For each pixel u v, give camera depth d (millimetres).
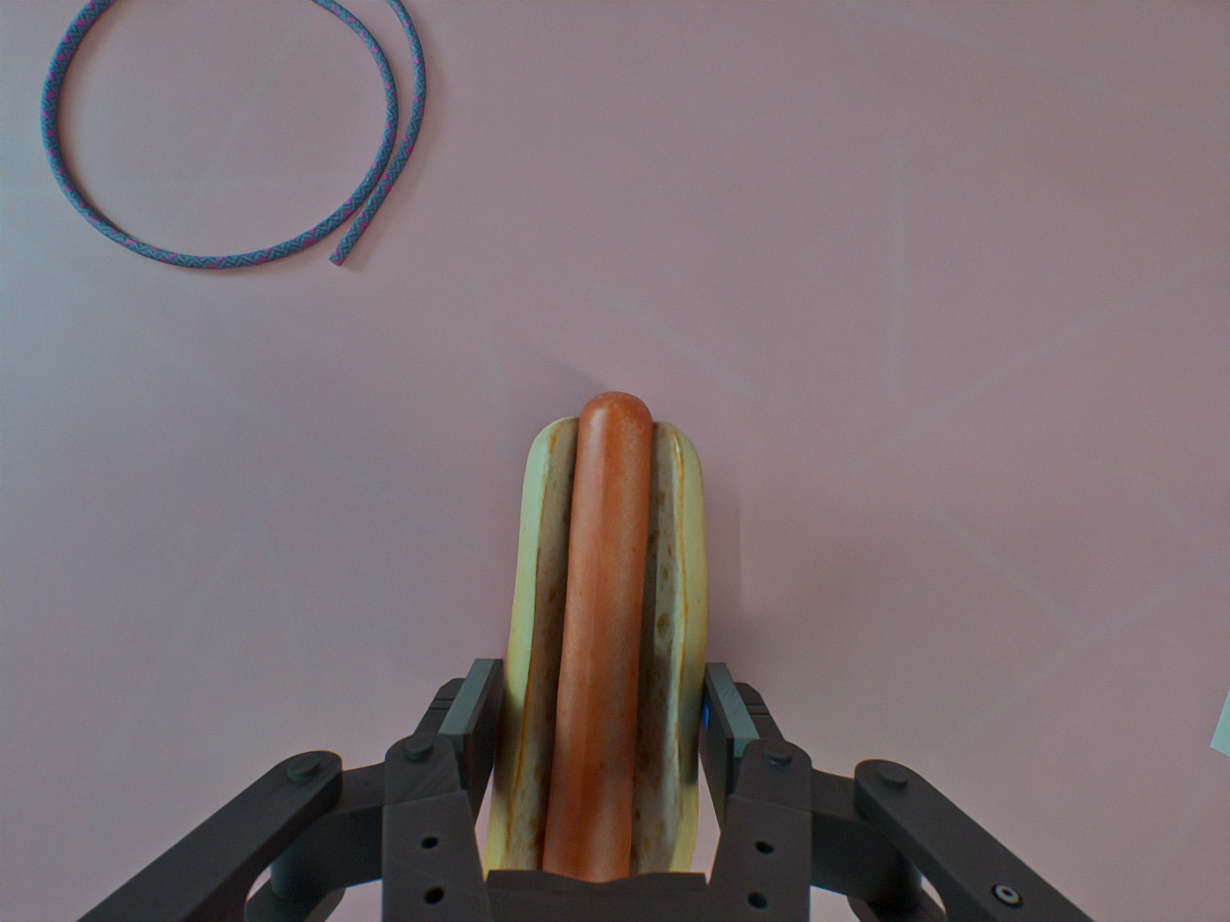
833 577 167
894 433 175
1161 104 196
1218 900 153
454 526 169
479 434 174
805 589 167
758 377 178
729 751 115
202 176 188
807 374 178
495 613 165
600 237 186
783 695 162
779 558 168
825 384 178
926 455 174
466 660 163
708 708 134
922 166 191
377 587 166
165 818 155
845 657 164
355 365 178
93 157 189
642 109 194
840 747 159
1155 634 165
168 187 188
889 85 197
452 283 183
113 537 168
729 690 133
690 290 183
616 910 75
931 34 200
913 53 199
